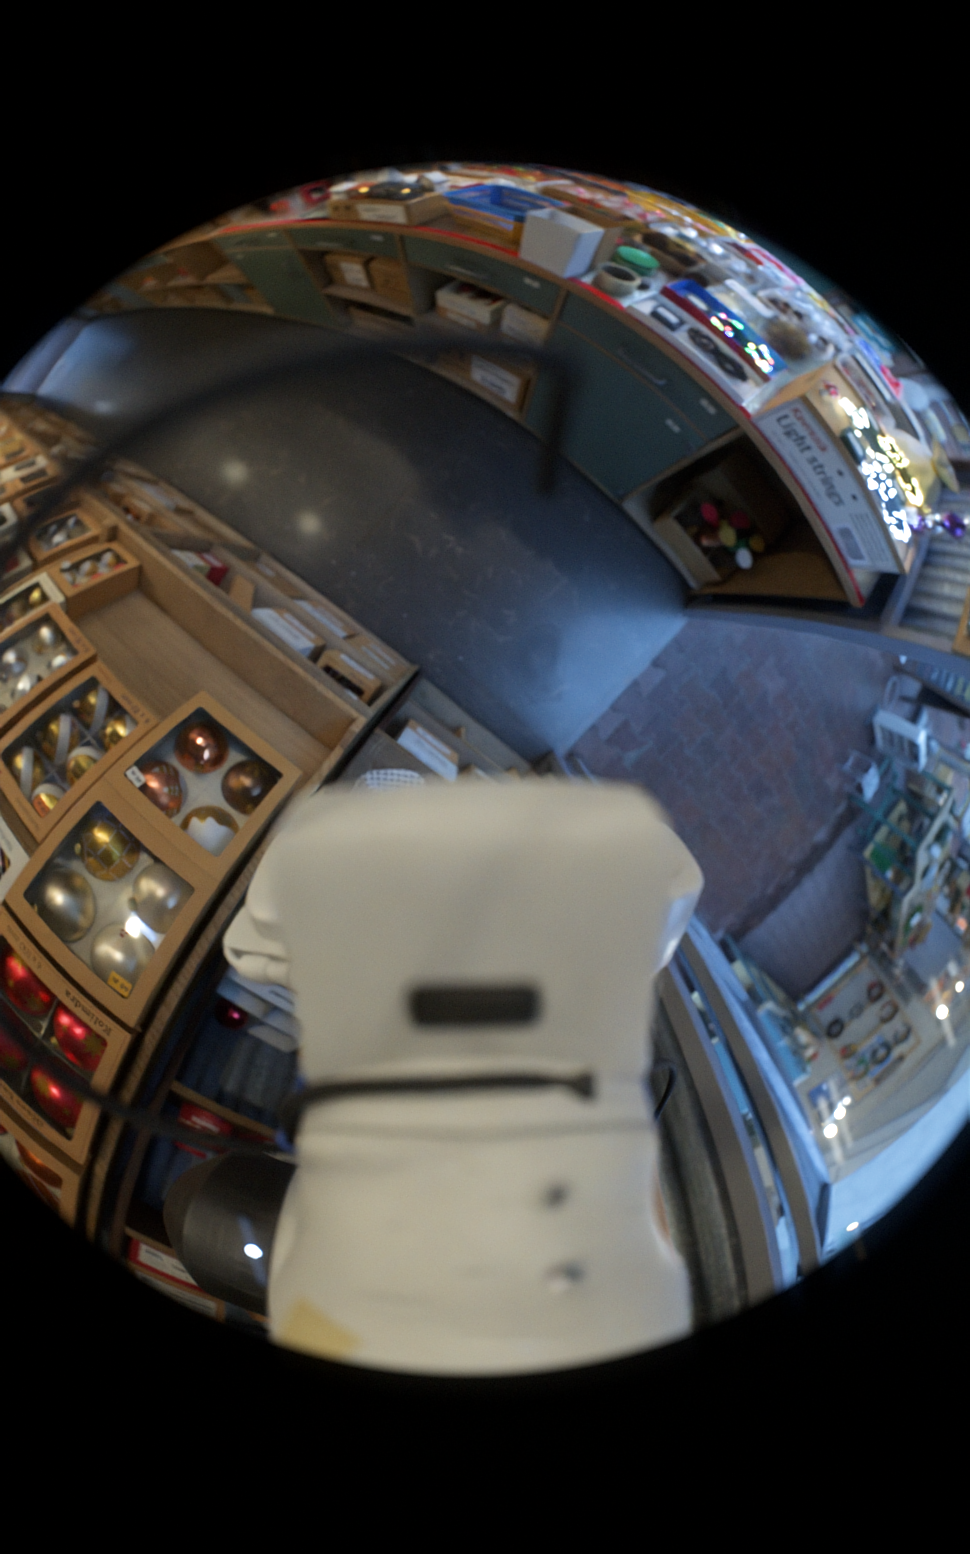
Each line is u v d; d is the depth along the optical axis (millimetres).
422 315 580
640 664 1512
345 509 1247
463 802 53
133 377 628
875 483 238
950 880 1168
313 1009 53
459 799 54
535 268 240
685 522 1120
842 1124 1238
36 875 231
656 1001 599
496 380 865
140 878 337
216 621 610
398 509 1258
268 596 987
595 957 51
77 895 259
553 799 54
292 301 526
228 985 580
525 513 1270
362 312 637
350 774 758
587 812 52
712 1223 151
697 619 1426
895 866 1795
